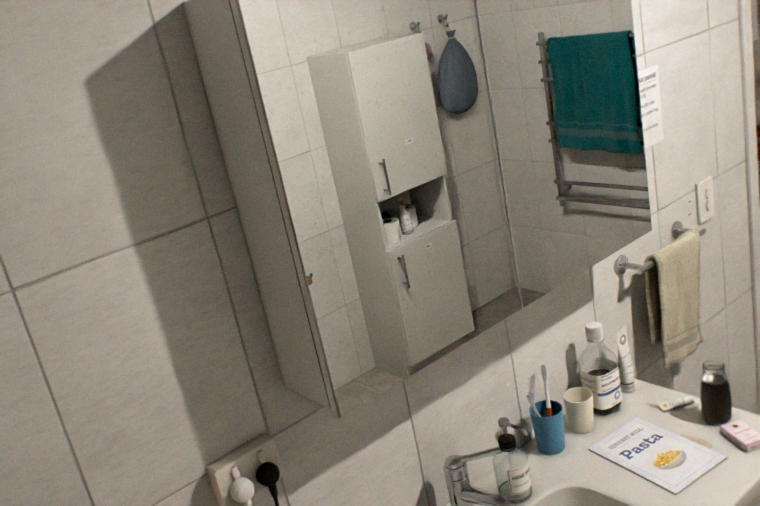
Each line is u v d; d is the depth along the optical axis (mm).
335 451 1454
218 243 1247
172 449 1242
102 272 1135
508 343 1726
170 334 1215
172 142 1177
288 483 1395
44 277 1085
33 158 1056
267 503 1373
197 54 1174
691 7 2007
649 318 1983
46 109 1058
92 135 1101
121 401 1179
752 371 2495
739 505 1501
